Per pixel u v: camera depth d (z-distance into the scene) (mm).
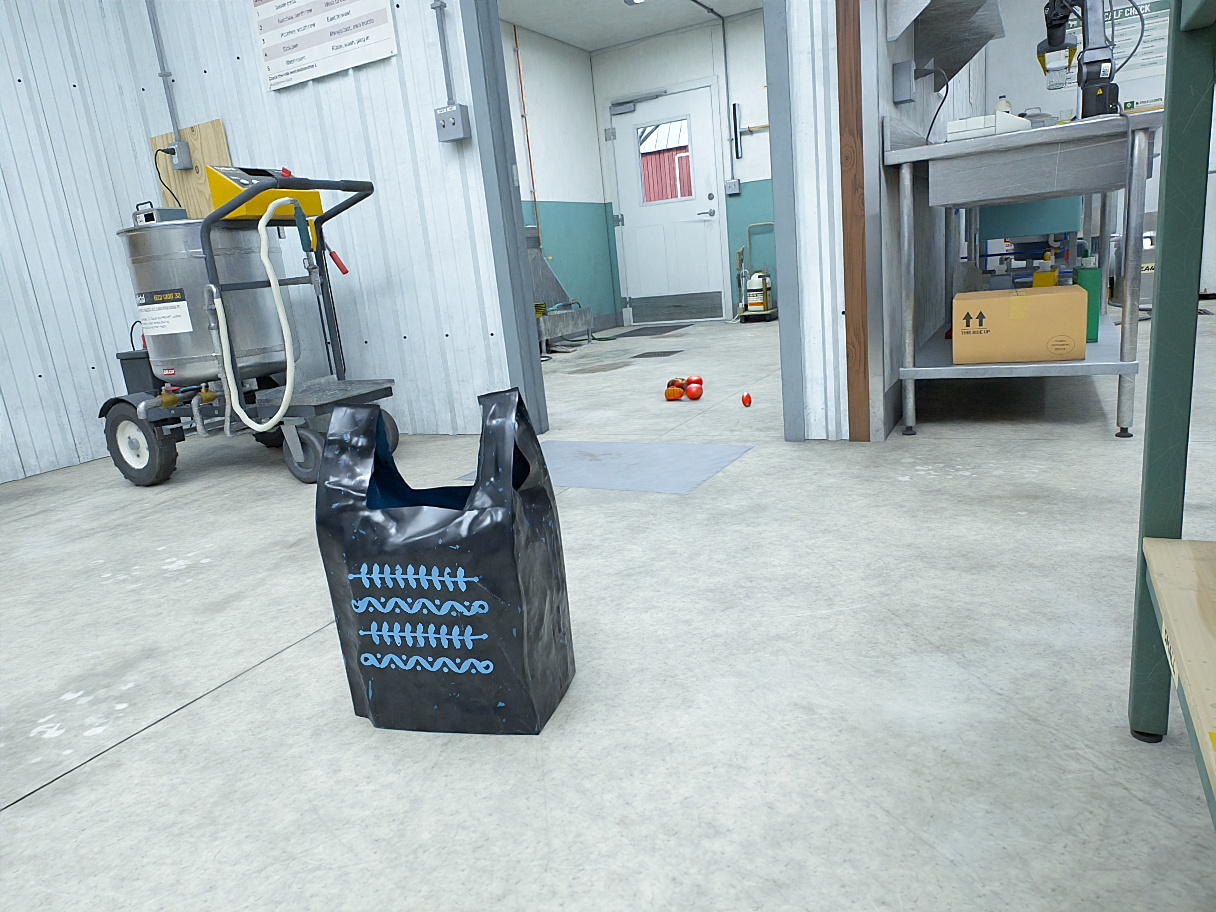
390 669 1165
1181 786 899
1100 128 2115
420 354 3359
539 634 1141
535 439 1152
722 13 6751
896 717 1083
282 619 1632
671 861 868
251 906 867
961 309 2446
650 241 7717
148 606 1783
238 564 2004
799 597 1481
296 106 3331
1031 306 2364
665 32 7127
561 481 2452
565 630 1246
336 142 3276
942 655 1228
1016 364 2388
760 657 1279
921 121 3105
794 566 1626
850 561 1621
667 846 890
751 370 4295
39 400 3475
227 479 2986
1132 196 2143
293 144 3393
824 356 2552
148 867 945
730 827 909
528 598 1105
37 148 3447
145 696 1366
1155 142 5708
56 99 3508
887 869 826
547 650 1175
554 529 1192
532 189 6736
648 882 842
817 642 1308
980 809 896
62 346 3551
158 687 1394
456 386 3312
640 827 925
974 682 1146
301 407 2691
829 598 1464
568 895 836
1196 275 836
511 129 2989
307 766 1114
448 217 3113
